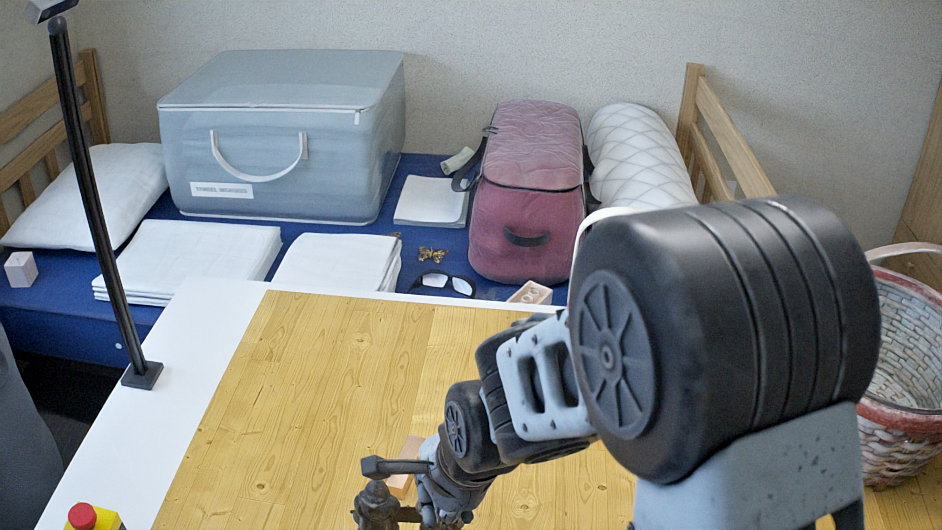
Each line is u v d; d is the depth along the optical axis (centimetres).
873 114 211.2
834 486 22.2
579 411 32.6
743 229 23.0
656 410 22.5
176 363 111.2
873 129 214.2
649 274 21.9
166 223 182.7
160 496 88.3
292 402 105.5
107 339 160.5
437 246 186.1
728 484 21.3
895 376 109.8
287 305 125.5
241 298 126.7
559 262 165.6
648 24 204.9
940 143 200.1
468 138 232.8
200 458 94.8
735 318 20.8
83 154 84.2
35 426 156.7
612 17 205.0
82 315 157.7
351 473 94.7
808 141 220.3
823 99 211.1
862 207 231.6
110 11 213.2
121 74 226.9
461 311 125.8
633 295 22.8
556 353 36.5
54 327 160.7
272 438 99.1
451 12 208.8
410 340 118.8
